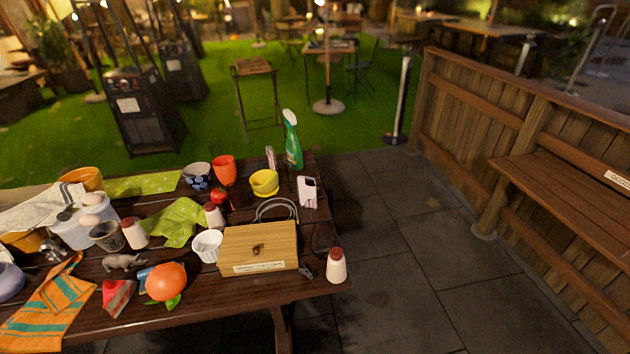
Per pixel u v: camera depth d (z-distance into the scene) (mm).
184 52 3809
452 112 2066
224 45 8321
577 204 1001
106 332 677
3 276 718
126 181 1197
